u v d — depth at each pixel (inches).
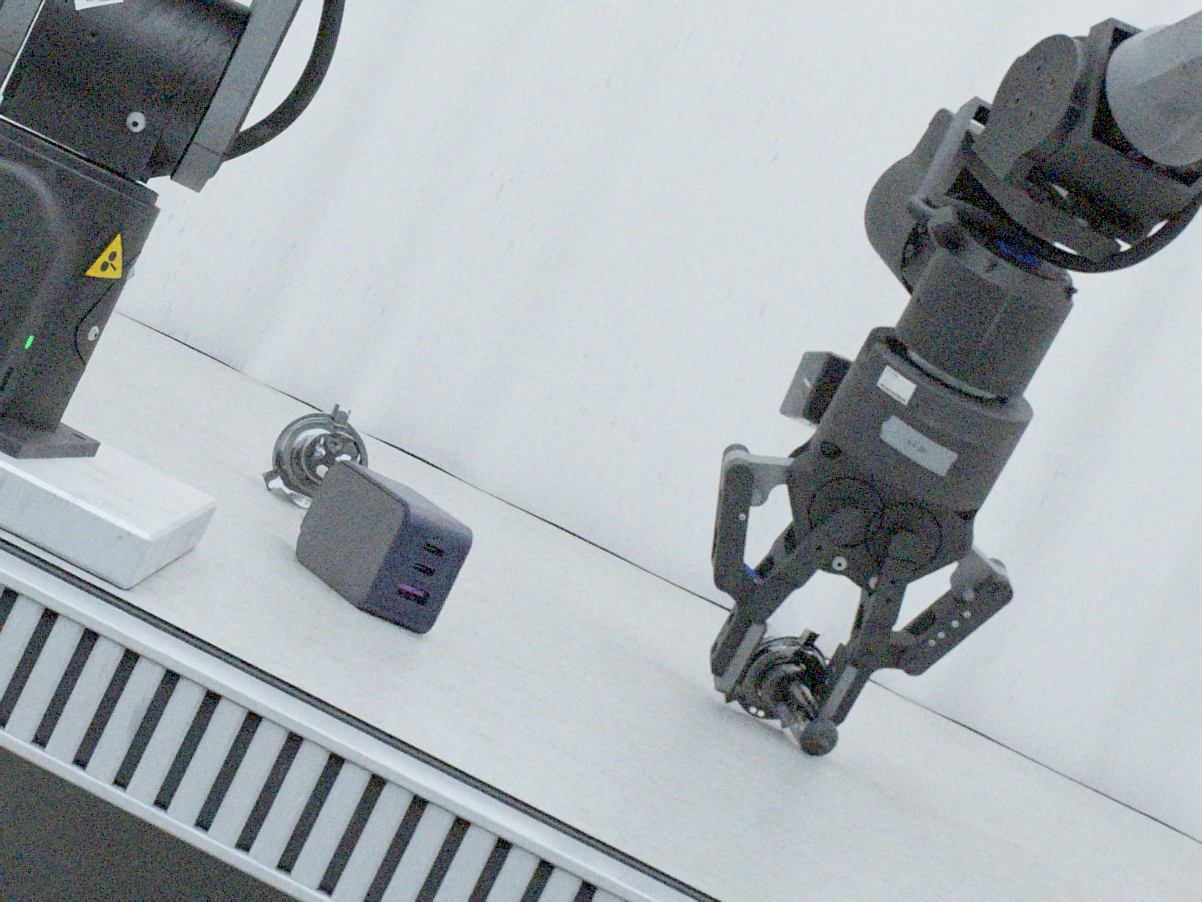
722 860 35.77
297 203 76.21
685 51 74.58
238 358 76.01
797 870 37.77
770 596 51.36
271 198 76.45
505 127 75.12
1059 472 73.27
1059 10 74.11
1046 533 73.56
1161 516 73.00
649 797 37.95
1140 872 58.18
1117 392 73.43
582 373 75.01
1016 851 51.59
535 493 75.19
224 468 52.22
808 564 50.89
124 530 34.53
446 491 69.53
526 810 33.34
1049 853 53.78
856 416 49.85
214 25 37.06
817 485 50.69
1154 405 73.40
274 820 32.55
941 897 41.54
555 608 55.25
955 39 73.94
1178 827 72.93
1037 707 73.32
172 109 36.91
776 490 74.78
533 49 75.07
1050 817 60.59
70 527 34.61
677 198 74.80
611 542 75.21
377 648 39.57
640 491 75.15
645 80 75.04
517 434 74.98
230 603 37.42
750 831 39.17
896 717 66.69
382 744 33.39
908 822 48.35
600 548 77.55
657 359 75.26
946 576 73.51
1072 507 73.66
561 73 75.38
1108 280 73.02
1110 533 73.28
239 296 76.48
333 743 32.44
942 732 68.52
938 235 49.25
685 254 75.18
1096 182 48.25
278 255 76.15
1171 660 72.95
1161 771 73.08
